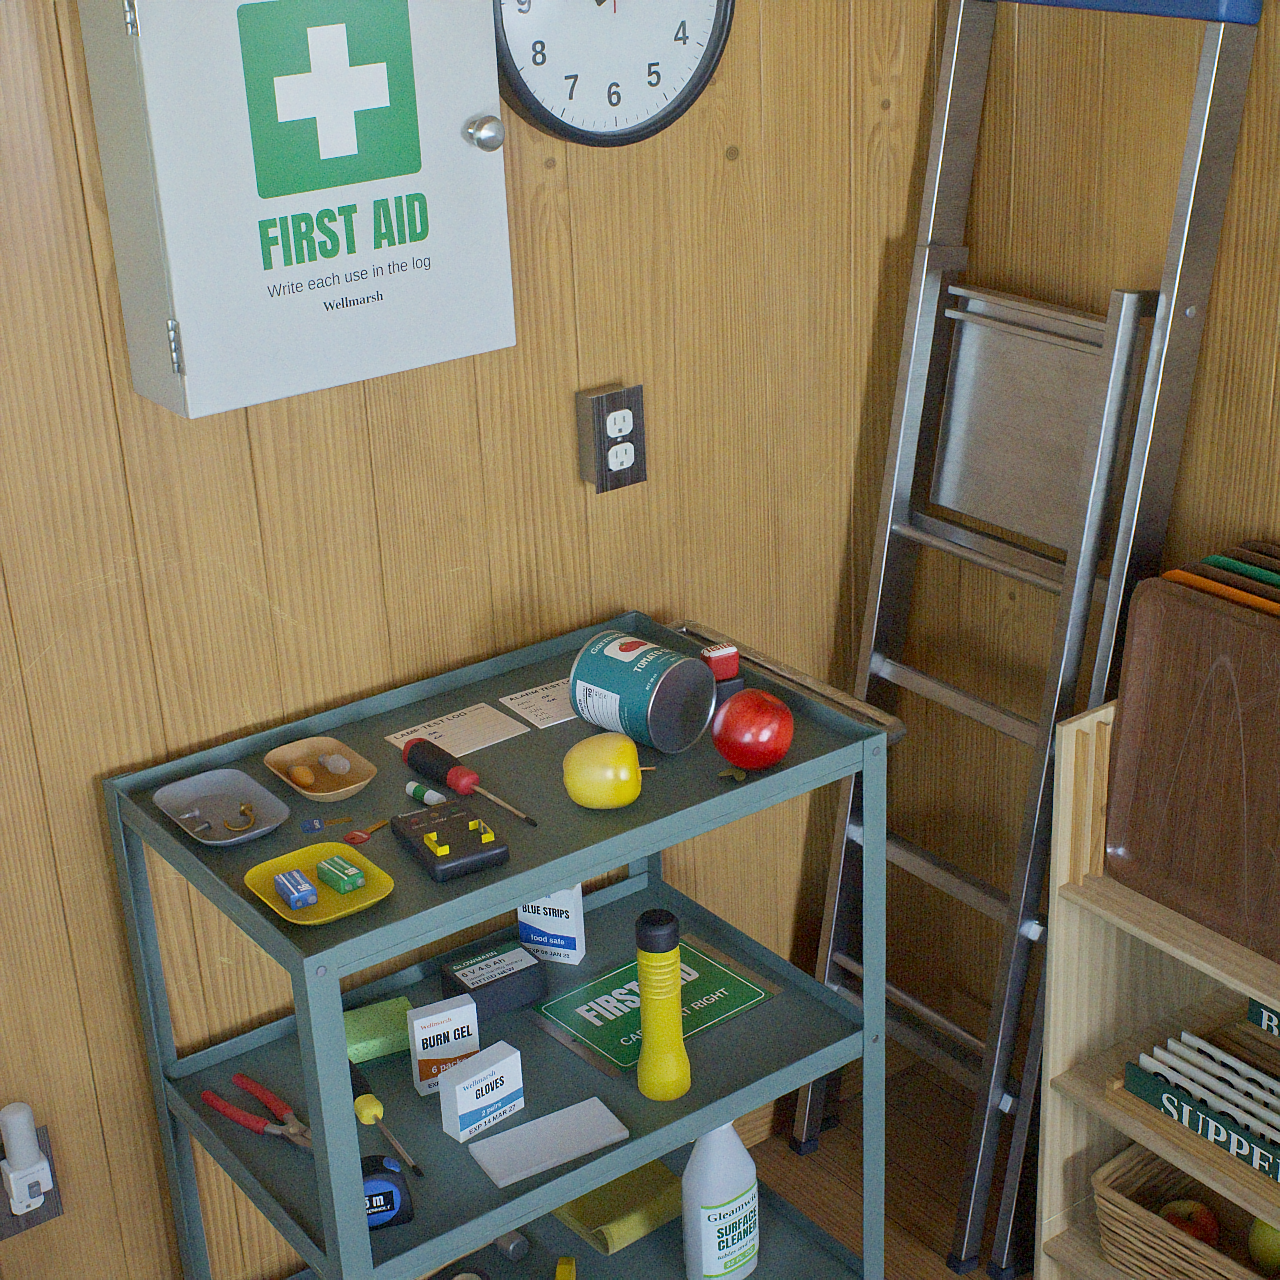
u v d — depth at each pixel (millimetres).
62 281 1929
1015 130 2494
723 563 2528
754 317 2440
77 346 1956
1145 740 2273
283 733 2183
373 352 1999
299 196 1903
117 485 2023
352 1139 1845
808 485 2573
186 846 1992
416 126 1953
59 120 1882
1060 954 2358
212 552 2107
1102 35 2347
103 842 2133
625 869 2585
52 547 2002
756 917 2754
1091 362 2341
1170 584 2182
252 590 2148
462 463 2256
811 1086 2788
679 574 2491
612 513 2402
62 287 1931
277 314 1926
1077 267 2471
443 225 2003
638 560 2446
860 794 2670
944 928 2998
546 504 2341
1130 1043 2479
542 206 2218
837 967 2746
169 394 1930
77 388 1969
